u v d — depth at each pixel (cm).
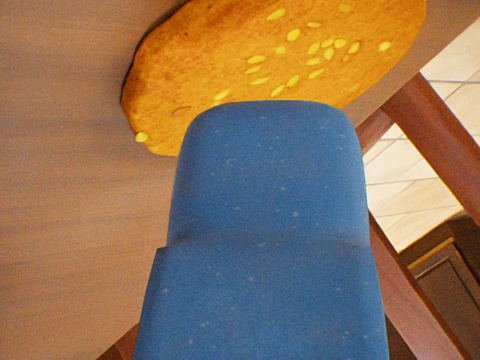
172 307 6.4
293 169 7.7
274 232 7.1
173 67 10.9
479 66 217.5
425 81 52.2
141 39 10.8
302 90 13.1
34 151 12.2
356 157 8.0
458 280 357.1
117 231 16.4
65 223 15.0
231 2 10.2
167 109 11.9
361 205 7.5
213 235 7.1
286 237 7.0
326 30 11.7
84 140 12.5
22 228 14.4
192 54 10.8
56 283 17.5
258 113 8.4
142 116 11.8
